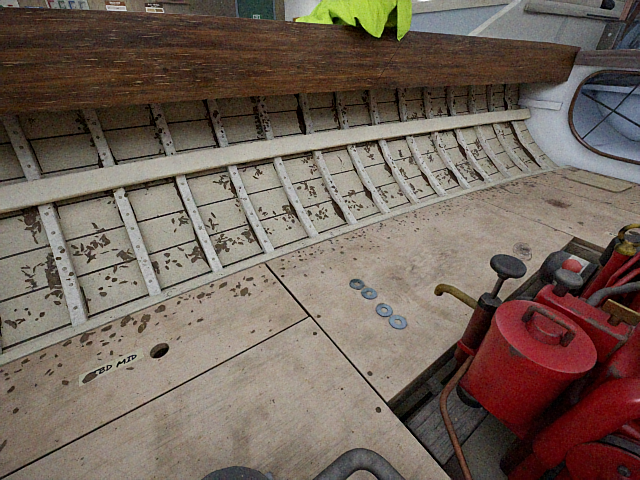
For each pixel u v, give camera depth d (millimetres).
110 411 409
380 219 894
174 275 673
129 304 613
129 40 506
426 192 1075
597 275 485
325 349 502
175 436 383
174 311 574
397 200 1014
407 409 566
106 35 486
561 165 1391
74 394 428
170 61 554
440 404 391
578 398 315
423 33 824
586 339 294
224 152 774
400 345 509
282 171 865
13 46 430
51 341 507
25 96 464
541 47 1093
